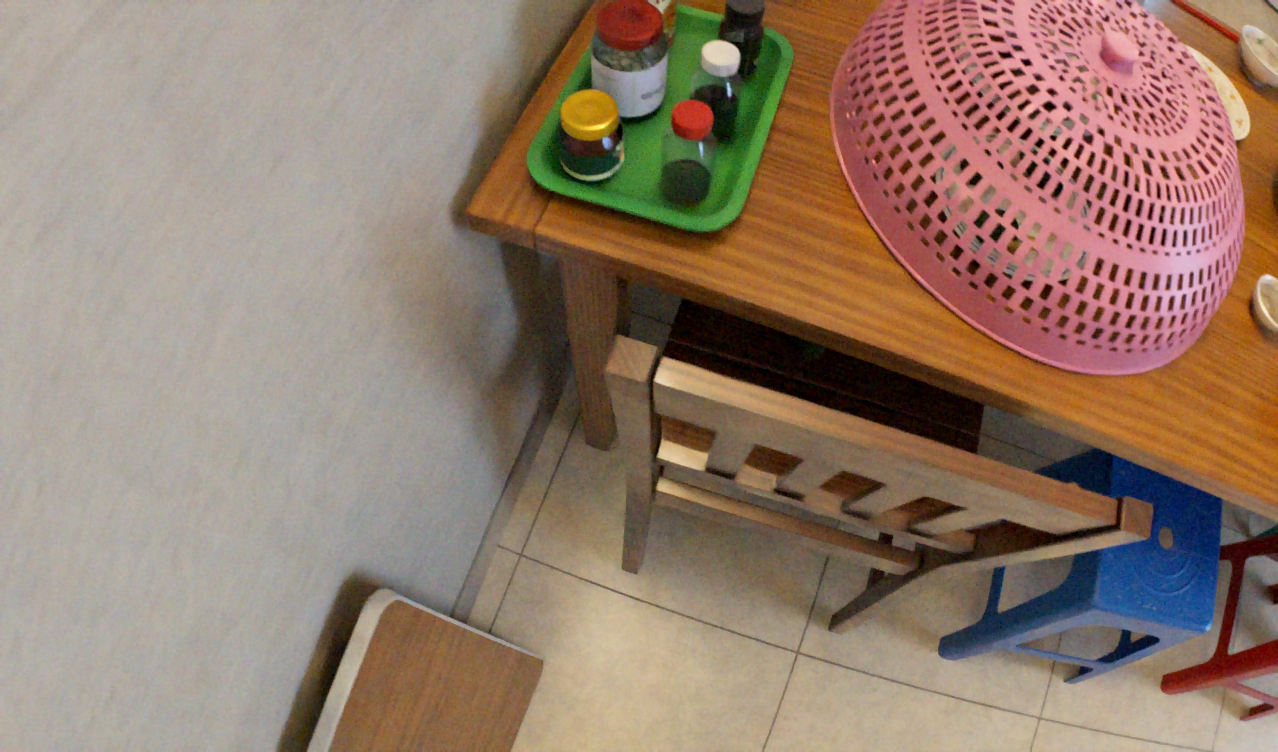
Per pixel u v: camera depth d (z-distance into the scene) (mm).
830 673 1243
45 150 243
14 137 222
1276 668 920
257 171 408
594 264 695
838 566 1315
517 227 683
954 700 1220
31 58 214
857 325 652
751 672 1243
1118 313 668
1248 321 674
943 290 653
